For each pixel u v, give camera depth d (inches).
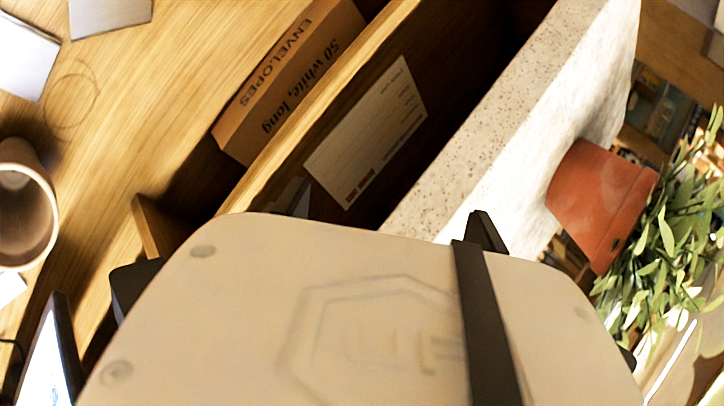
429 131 20.60
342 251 3.36
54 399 10.53
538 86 10.58
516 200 13.05
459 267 3.27
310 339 2.30
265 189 15.36
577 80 11.56
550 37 10.92
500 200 11.98
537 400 2.07
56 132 13.30
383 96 16.88
